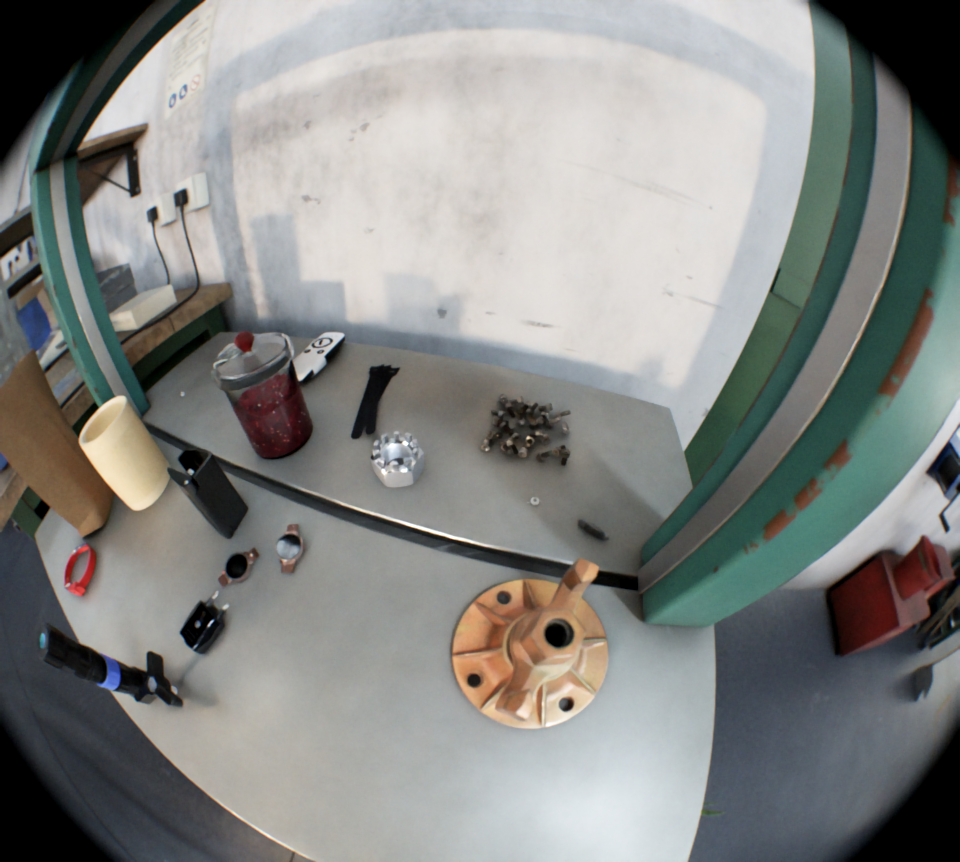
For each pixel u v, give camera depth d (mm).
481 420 386
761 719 561
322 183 397
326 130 322
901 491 419
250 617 198
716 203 294
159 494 255
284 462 316
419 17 164
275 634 193
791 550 119
